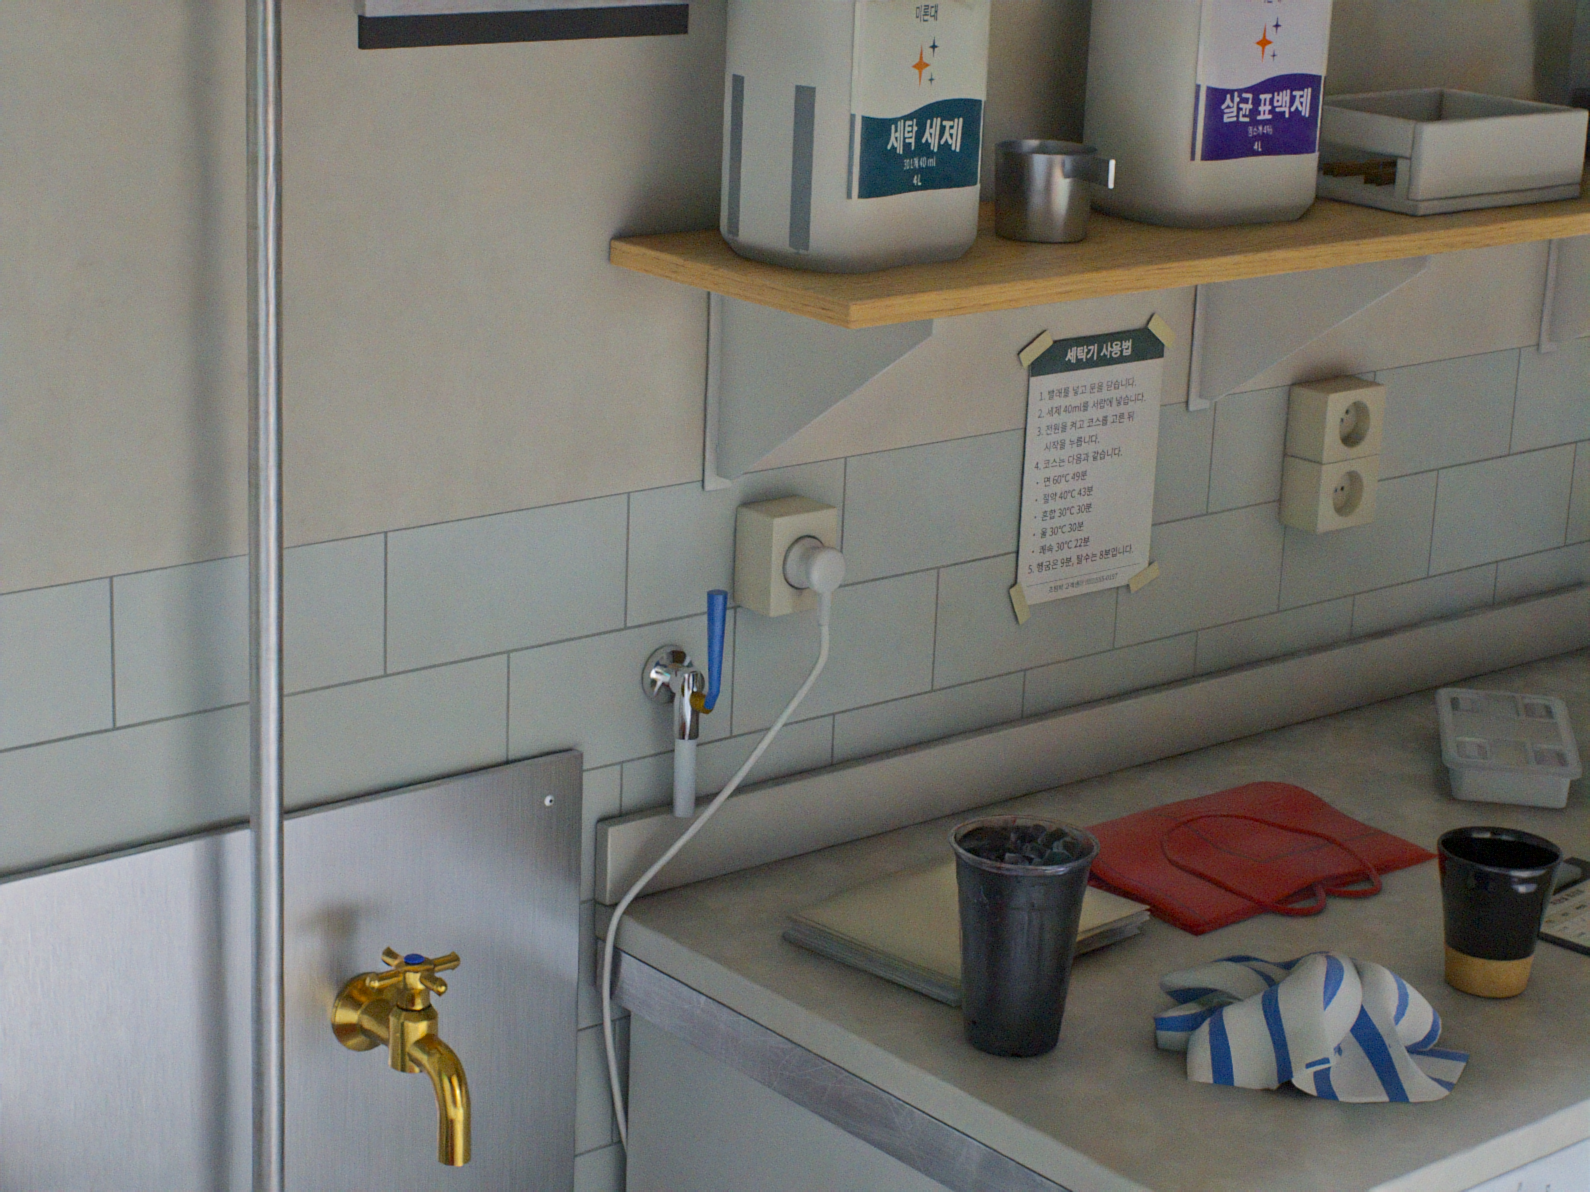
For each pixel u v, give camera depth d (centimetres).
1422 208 234.2
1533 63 271.9
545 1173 226.8
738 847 230.8
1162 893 227.3
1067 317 242.2
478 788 214.2
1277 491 263.5
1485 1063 203.9
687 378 219.1
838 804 236.4
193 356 193.3
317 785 207.1
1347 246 222.7
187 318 192.3
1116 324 245.9
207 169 190.8
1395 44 259.5
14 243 183.7
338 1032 210.8
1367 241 224.0
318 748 206.4
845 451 230.5
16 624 189.8
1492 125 237.2
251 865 198.9
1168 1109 195.4
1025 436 242.4
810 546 223.6
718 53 214.0
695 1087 223.2
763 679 230.7
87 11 183.2
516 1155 224.6
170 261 190.6
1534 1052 205.9
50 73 182.6
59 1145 199.3
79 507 190.7
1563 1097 199.4
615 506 217.7
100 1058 199.7
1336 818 245.3
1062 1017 208.3
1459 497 280.1
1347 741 266.2
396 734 210.3
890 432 233.0
